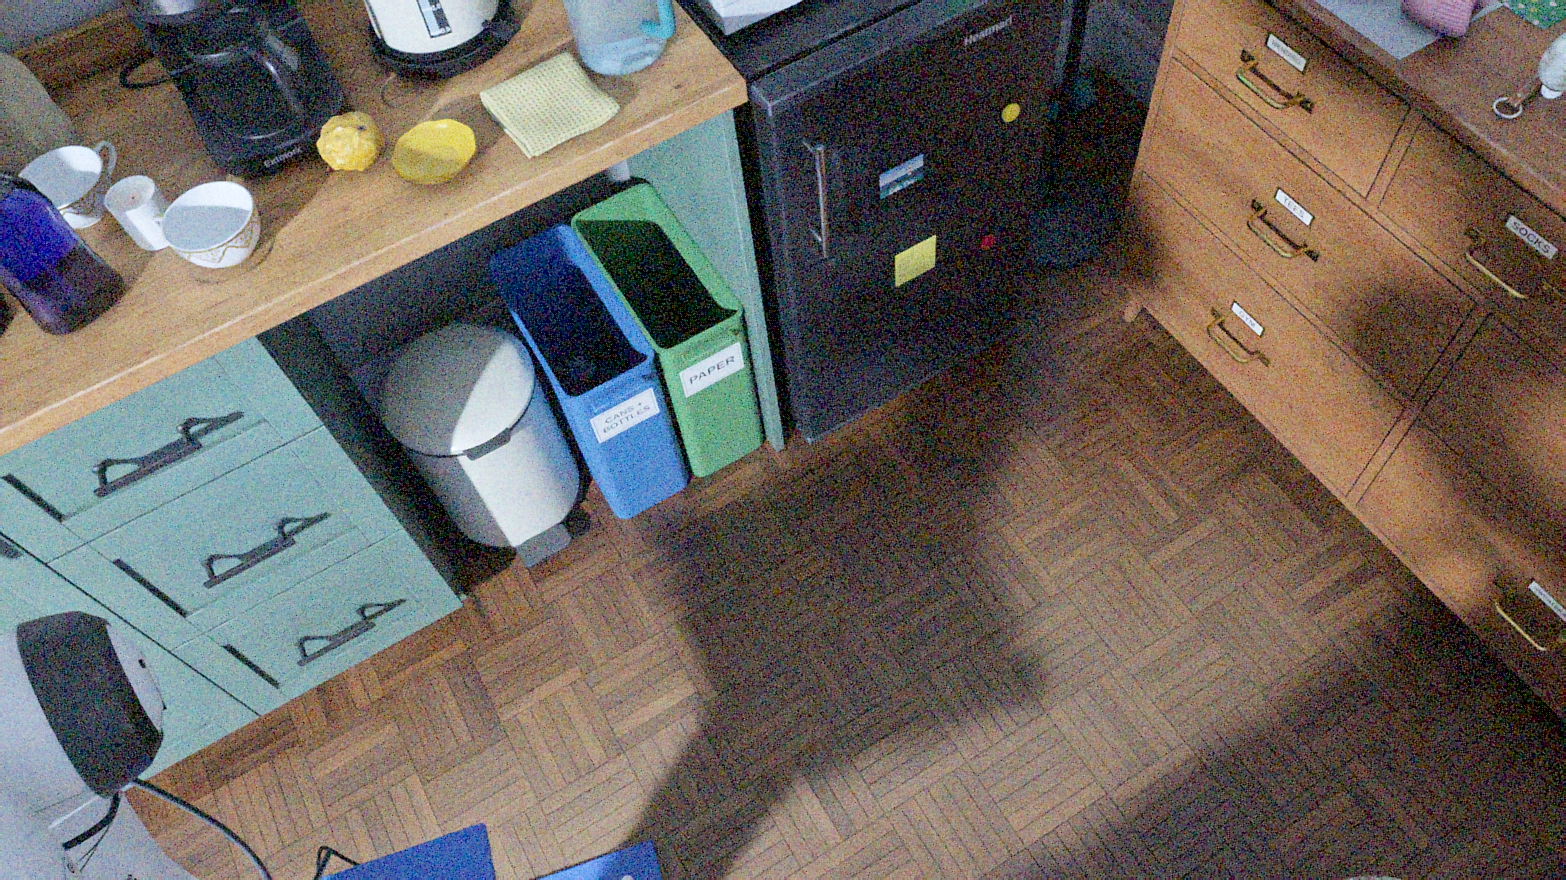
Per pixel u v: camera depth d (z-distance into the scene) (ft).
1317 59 4.811
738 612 6.543
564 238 6.511
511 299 6.659
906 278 6.199
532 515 6.608
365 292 6.644
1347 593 6.298
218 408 4.494
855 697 6.225
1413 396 5.285
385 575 5.845
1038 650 6.275
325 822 6.113
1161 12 7.814
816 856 5.810
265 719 6.447
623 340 6.573
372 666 6.561
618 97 4.534
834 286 5.910
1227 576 6.407
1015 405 7.110
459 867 3.915
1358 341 5.409
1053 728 6.046
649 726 6.237
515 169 4.373
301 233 4.292
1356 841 5.631
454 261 6.823
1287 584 6.352
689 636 6.492
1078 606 6.388
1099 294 7.500
